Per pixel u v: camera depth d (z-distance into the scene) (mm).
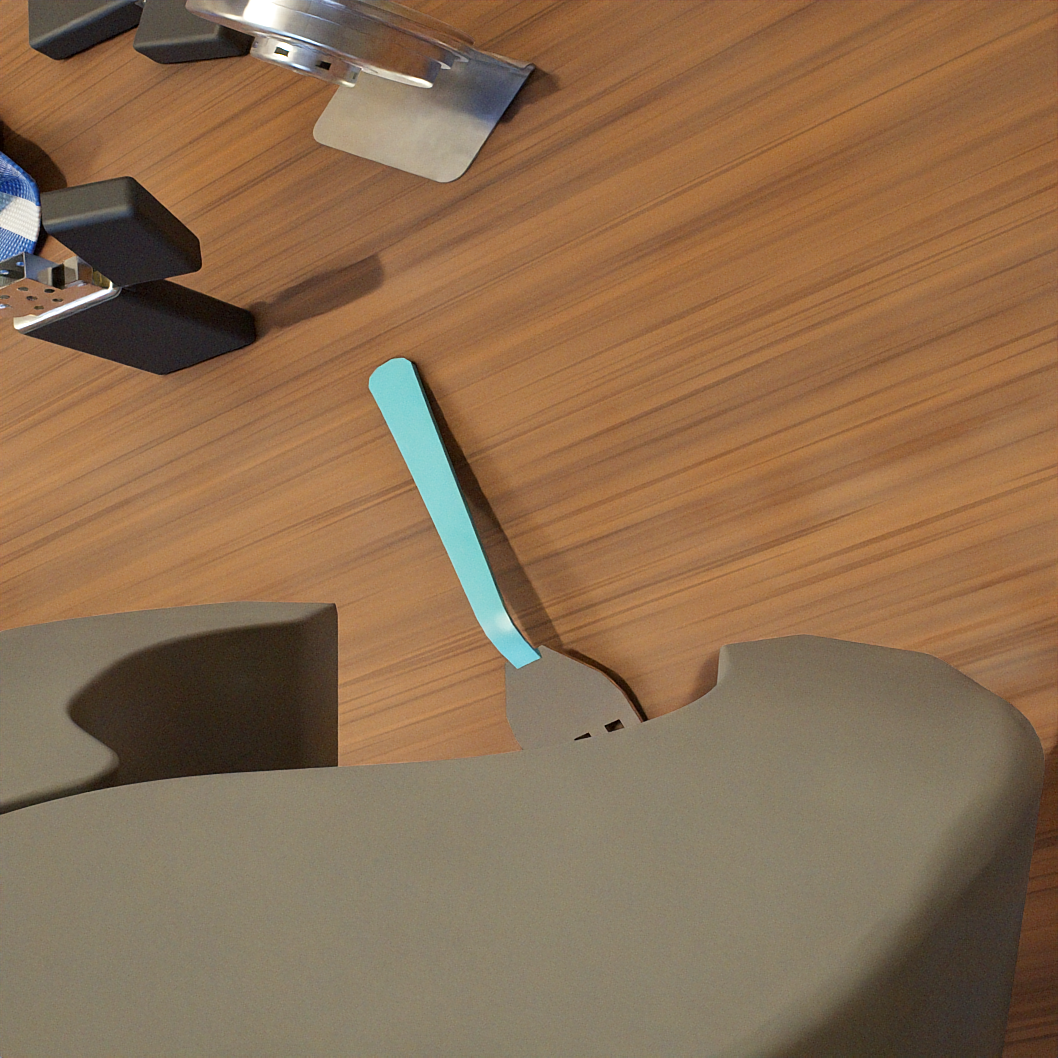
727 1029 59
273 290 315
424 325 290
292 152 322
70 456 337
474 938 66
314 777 86
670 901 71
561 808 82
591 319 270
